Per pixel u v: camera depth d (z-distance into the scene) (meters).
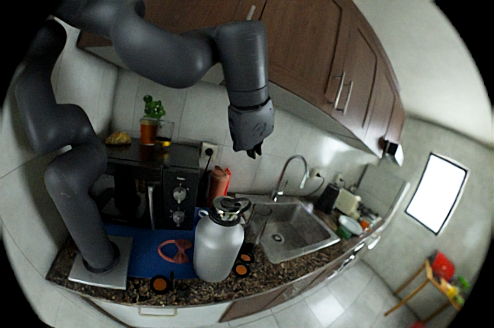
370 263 1.482
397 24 0.261
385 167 1.574
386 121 0.756
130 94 0.464
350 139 0.837
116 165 0.292
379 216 1.228
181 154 0.499
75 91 0.191
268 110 0.263
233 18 0.256
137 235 0.376
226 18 0.250
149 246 0.361
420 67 0.405
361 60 0.448
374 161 1.583
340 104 0.505
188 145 0.647
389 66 0.515
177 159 0.442
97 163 0.201
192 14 0.216
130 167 0.312
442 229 0.613
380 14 0.286
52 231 0.141
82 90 0.221
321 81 0.436
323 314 0.838
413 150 1.145
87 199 0.166
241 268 0.406
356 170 1.421
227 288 0.328
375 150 0.812
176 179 0.379
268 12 0.262
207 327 0.639
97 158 0.202
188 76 0.134
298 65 0.382
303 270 0.446
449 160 0.635
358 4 0.319
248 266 0.424
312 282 0.803
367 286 1.125
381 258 1.345
